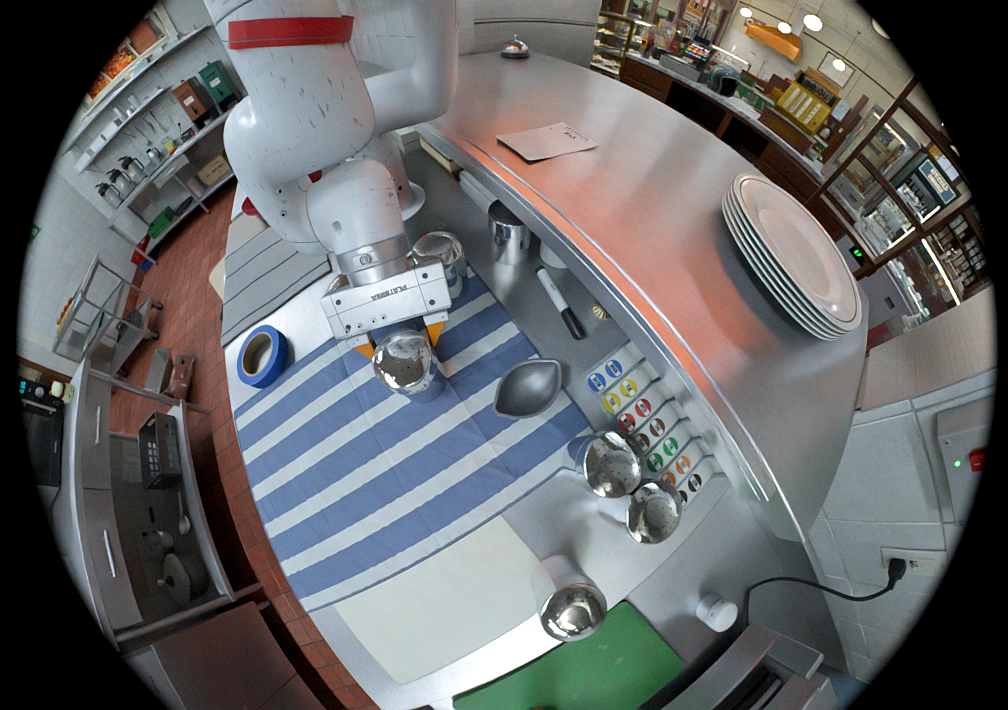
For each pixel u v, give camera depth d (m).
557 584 0.210
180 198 1.797
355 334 0.278
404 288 0.262
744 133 1.525
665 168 0.290
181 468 0.797
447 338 0.390
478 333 0.394
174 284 1.583
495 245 0.405
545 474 0.324
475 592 0.265
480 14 0.494
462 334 0.393
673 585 0.328
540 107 0.347
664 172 0.286
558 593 0.197
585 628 0.179
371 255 0.221
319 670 0.663
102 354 0.931
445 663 0.219
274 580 0.849
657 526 0.217
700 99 1.644
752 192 0.223
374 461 0.323
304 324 0.397
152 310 1.471
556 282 0.430
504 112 0.334
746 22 2.724
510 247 0.397
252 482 0.294
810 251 0.212
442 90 0.226
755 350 0.192
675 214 0.251
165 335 1.363
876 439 0.140
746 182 0.225
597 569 0.276
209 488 0.985
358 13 0.579
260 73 0.071
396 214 0.228
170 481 0.737
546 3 0.515
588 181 0.263
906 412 0.100
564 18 0.589
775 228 0.218
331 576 0.256
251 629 0.556
